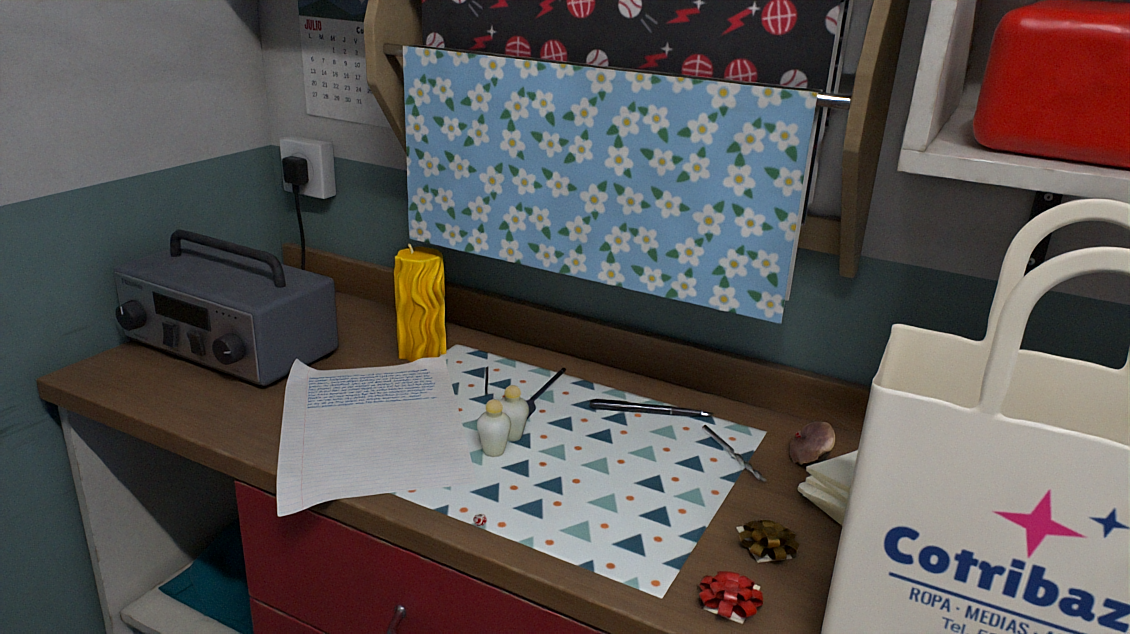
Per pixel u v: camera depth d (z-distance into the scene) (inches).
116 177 46.19
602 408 42.98
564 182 39.62
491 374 46.16
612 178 38.39
